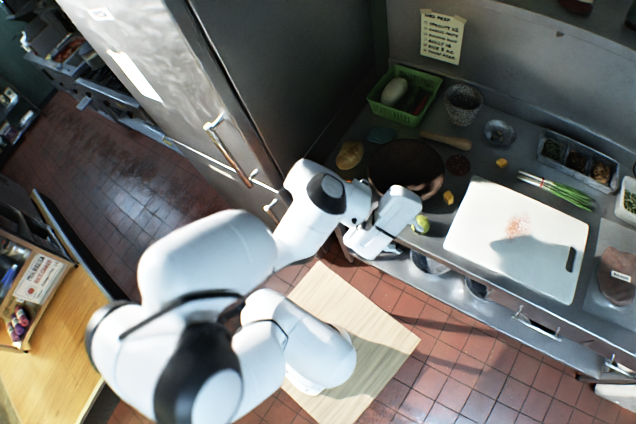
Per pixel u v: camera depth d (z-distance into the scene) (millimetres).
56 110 3718
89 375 1577
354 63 1161
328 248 1796
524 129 1061
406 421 1444
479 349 1531
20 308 1745
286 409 1577
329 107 1153
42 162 3177
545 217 890
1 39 2883
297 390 851
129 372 251
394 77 1251
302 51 877
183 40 555
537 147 1018
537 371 1406
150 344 265
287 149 1044
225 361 275
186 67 652
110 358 264
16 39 3074
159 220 2314
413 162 1061
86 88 2248
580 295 778
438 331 1620
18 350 1640
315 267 1009
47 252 1698
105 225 2424
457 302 1436
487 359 1498
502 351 1498
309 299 967
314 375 525
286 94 910
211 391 249
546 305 793
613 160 888
